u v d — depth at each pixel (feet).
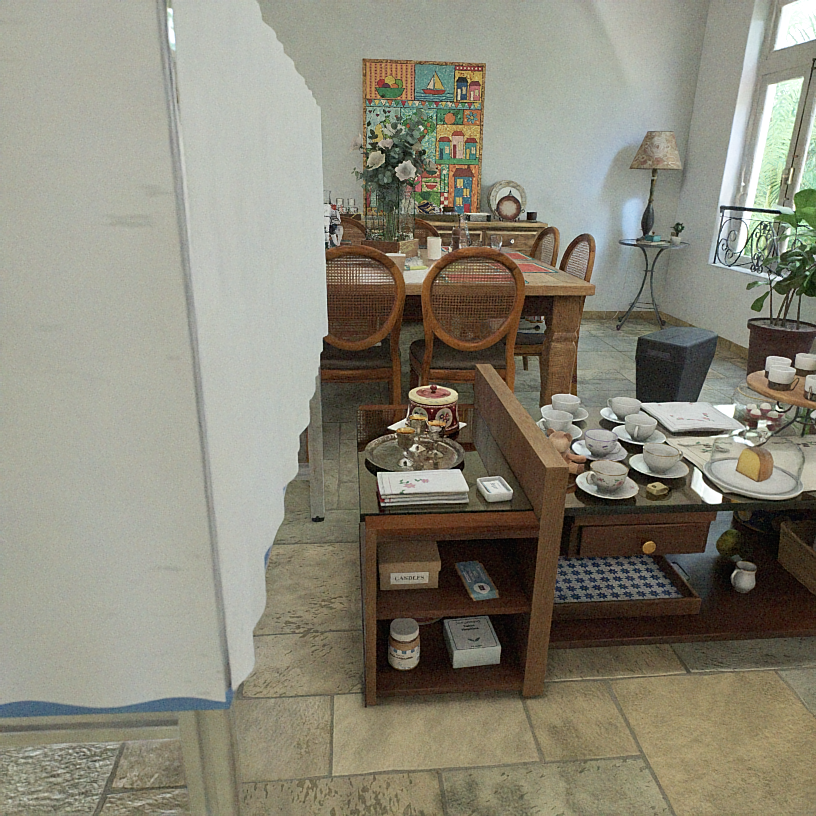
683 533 5.031
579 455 5.361
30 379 1.685
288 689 5.260
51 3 1.403
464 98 17.084
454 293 9.204
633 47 17.211
